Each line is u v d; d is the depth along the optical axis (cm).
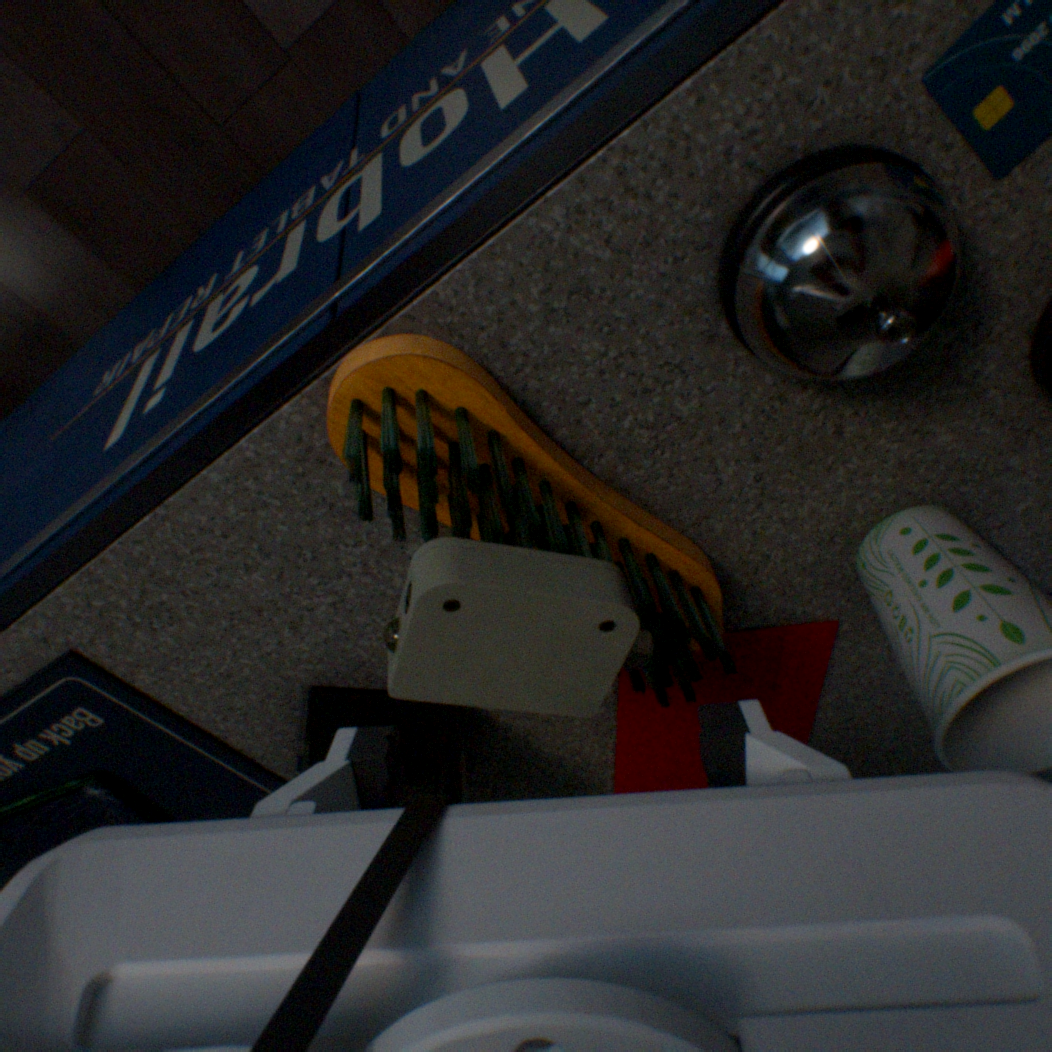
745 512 40.7
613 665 32.1
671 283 33.2
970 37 29.0
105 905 15.5
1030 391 38.3
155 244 119.0
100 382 88.5
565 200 30.8
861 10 28.2
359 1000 13.4
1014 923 13.3
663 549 39.1
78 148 110.7
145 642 41.3
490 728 48.2
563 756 50.5
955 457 40.1
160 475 38.4
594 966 13.6
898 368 36.8
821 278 29.1
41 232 116.4
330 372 33.9
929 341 36.1
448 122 62.7
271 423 34.9
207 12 103.3
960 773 16.8
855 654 47.9
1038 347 36.2
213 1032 13.1
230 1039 12.9
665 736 50.1
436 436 34.1
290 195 85.7
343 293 52.3
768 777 19.9
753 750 20.1
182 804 48.6
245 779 47.9
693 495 39.7
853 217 28.5
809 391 37.0
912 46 29.0
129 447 63.3
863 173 29.0
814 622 45.9
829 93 29.6
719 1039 11.5
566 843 15.9
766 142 30.4
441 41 85.5
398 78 88.0
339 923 13.6
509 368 34.7
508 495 31.1
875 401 37.7
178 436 56.6
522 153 47.7
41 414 100.5
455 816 16.9
